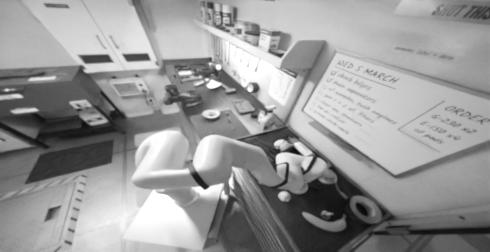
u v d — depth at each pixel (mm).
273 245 703
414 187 562
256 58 1123
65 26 1244
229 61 1569
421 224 582
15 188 1416
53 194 1404
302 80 818
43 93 1351
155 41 1788
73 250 1122
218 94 1537
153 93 2287
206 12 1385
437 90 424
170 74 1814
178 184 296
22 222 1224
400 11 436
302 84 830
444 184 487
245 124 1201
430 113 452
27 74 1338
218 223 1230
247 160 374
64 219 1264
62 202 1359
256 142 929
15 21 1281
